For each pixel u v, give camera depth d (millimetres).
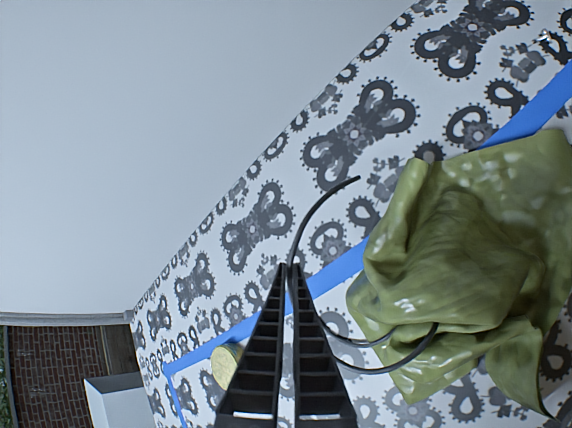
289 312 340
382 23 283
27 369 2047
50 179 277
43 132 225
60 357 2477
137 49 212
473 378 184
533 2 157
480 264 161
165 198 411
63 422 1980
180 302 532
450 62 234
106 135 274
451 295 152
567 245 136
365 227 287
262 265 384
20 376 1925
